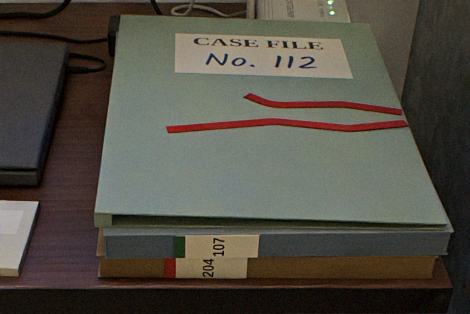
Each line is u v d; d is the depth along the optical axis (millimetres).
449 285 623
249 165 642
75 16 978
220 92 726
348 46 803
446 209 912
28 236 655
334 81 748
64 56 848
